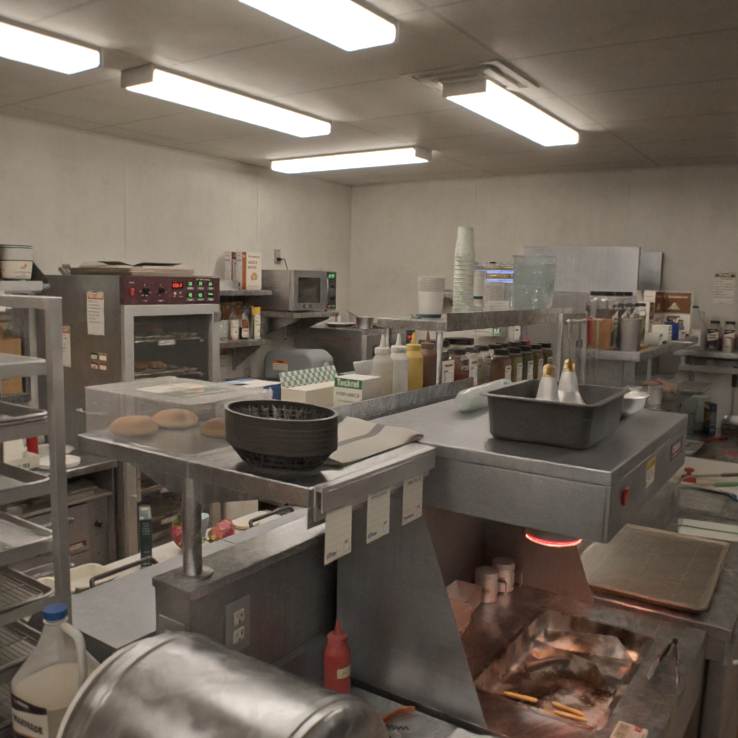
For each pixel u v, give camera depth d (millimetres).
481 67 2820
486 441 1545
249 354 5319
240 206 5335
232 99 3247
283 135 4297
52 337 1432
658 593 2172
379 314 6418
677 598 2091
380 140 4385
